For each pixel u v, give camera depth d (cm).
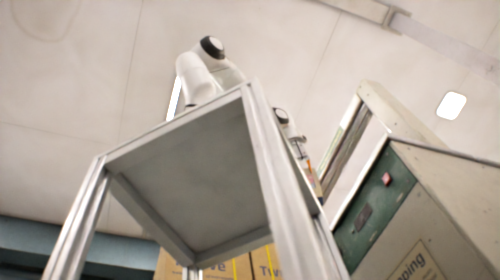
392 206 72.0
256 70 231.8
